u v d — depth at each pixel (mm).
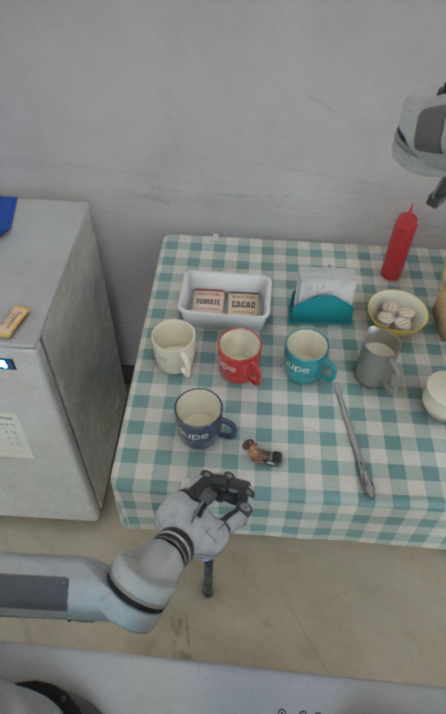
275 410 1144
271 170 1426
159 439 1091
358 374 1187
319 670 1504
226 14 1162
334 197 1475
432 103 562
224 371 1165
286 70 1240
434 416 1117
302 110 1305
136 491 1026
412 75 1234
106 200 1519
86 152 1415
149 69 1254
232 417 1130
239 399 1160
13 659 574
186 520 796
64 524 1749
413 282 1413
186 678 567
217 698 557
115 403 1862
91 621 702
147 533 1738
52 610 681
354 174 1422
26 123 1365
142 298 1788
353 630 1572
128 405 1143
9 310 1170
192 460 1063
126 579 669
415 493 1031
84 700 538
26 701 456
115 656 579
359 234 1559
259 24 1173
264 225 1553
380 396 1175
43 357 1165
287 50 1209
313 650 1535
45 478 1525
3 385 1214
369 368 1144
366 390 1184
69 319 1323
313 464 1065
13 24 1198
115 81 1278
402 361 1240
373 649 1541
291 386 1186
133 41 1211
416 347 1269
